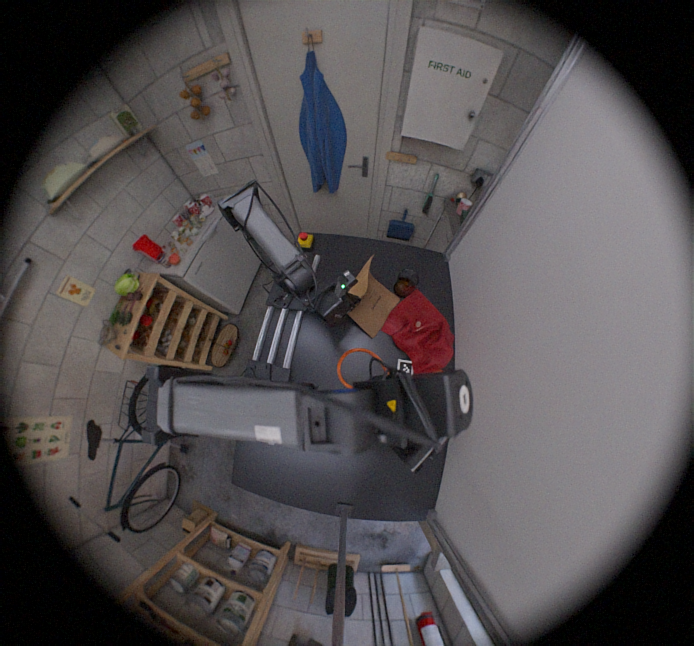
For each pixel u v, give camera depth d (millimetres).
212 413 120
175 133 535
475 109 366
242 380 127
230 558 574
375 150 786
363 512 415
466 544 221
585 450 109
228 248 1236
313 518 998
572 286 184
